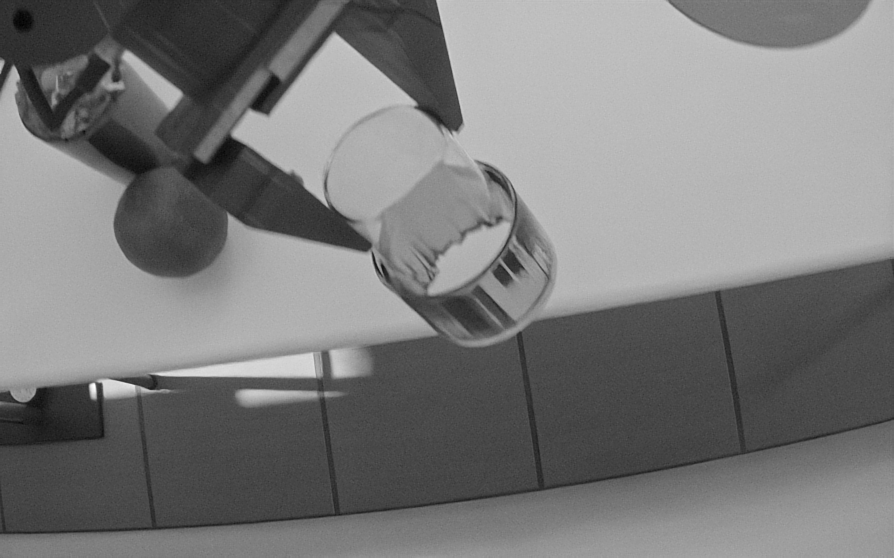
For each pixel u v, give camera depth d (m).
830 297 1.234
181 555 0.794
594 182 0.554
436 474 1.250
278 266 0.566
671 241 0.540
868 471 0.607
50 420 1.323
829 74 0.551
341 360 1.302
